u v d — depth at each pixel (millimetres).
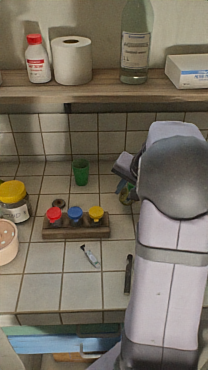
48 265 745
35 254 770
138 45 703
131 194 614
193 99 740
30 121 977
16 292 688
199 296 289
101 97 728
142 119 987
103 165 1074
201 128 1020
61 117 971
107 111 973
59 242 801
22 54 840
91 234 800
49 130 1003
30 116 964
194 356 304
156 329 304
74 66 738
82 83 775
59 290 692
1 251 687
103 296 681
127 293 675
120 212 890
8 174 1030
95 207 805
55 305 664
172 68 779
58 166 1068
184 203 257
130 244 797
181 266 281
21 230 833
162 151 265
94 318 681
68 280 712
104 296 681
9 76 818
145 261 285
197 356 308
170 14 785
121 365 327
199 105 971
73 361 1313
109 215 880
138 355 308
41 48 734
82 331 808
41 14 774
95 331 811
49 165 1072
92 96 725
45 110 962
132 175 671
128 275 709
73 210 795
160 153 265
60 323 693
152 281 289
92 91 740
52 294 684
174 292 290
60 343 861
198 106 973
